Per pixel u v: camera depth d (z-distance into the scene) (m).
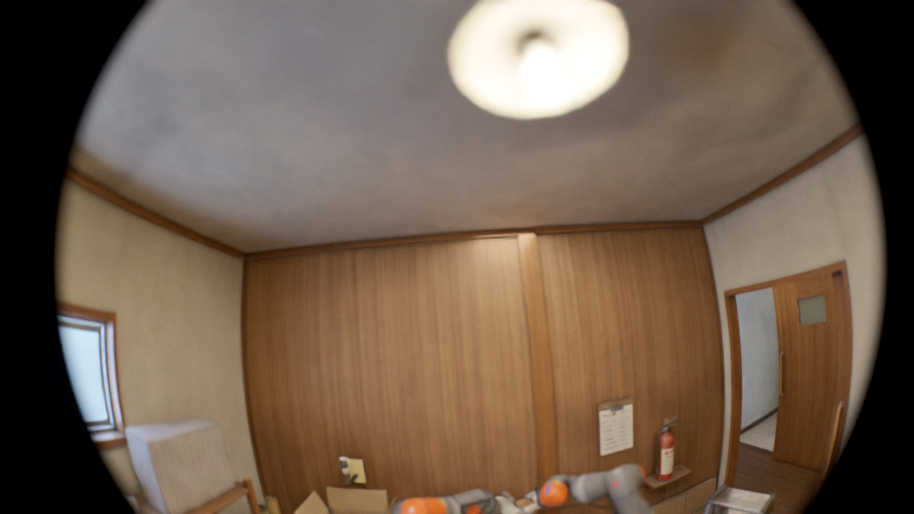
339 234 1.599
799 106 0.527
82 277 0.471
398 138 0.836
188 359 1.094
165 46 0.288
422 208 1.377
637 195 1.376
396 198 1.243
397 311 1.687
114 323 0.634
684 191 1.326
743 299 2.992
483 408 1.578
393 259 1.752
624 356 1.651
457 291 1.719
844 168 0.594
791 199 1.015
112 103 0.308
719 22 0.372
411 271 1.738
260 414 1.511
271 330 1.635
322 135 0.760
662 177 1.173
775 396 2.679
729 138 0.818
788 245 1.075
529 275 1.731
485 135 0.865
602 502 1.436
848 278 0.643
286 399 1.545
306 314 1.666
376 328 1.662
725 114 0.690
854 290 0.598
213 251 1.404
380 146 0.863
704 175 1.135
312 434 1.505
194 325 1.187
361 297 1.698
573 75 0.440
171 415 0.868
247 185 0.929
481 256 1.766
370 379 1.597
